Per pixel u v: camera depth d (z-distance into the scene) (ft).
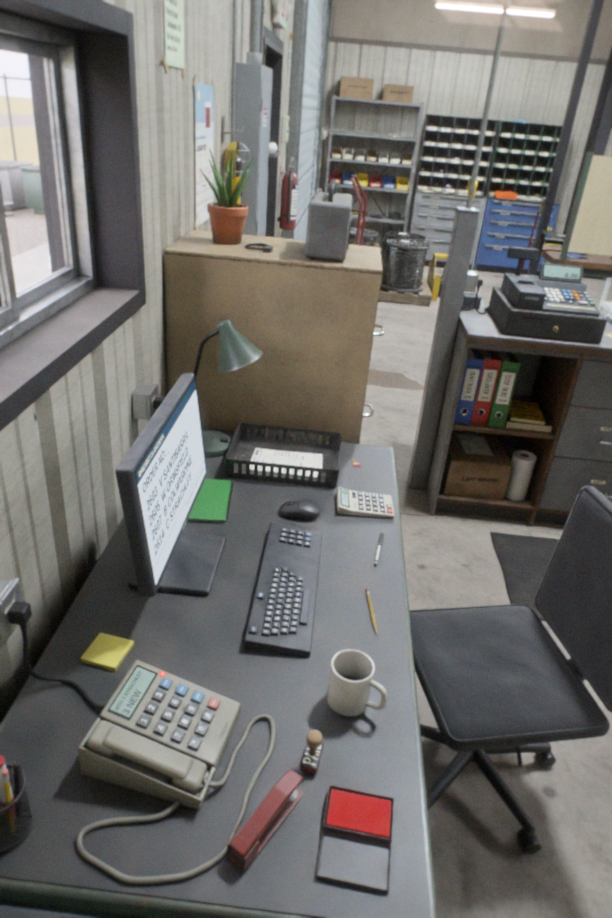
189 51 6.747
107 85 5.157
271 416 7.329
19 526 4.051
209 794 3.465
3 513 3.856
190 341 6.970
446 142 27.212
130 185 5.508
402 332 19.411
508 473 10.240
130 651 4.307
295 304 6.687
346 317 6.712
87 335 4.803
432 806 6.109
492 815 6.077
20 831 3.207
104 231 5.711
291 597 4.778
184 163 7.178
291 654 4.396
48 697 3.933
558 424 9.629
